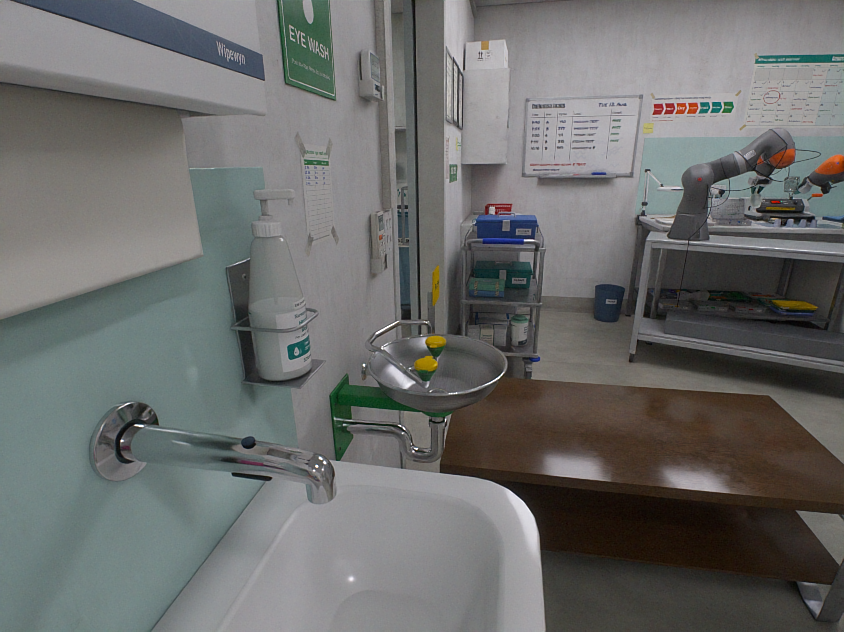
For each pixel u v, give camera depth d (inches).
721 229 112.69
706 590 53.42
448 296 103.95
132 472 15.48
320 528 23.88
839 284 112.54
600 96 133.07
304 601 21.86
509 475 50.17
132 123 13.55
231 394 21.60
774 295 136.23
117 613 15.31
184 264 17.99
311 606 22.01
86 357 13.83
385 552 24.47
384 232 46.85
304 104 28.09
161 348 16.97
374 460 48.25
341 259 35.82
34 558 12.37
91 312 13.94
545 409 62.38
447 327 104.90
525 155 142.93
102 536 14.63
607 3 125.39
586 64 131.50
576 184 143.13
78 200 11.99
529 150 142.20
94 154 12.39
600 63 130.70
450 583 23.14
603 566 57.24
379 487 24.53
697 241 101.84
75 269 12.02
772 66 122.37
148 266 14.57
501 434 56.81
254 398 23.66
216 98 13.08
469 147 114.72
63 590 13.28
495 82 108.52
